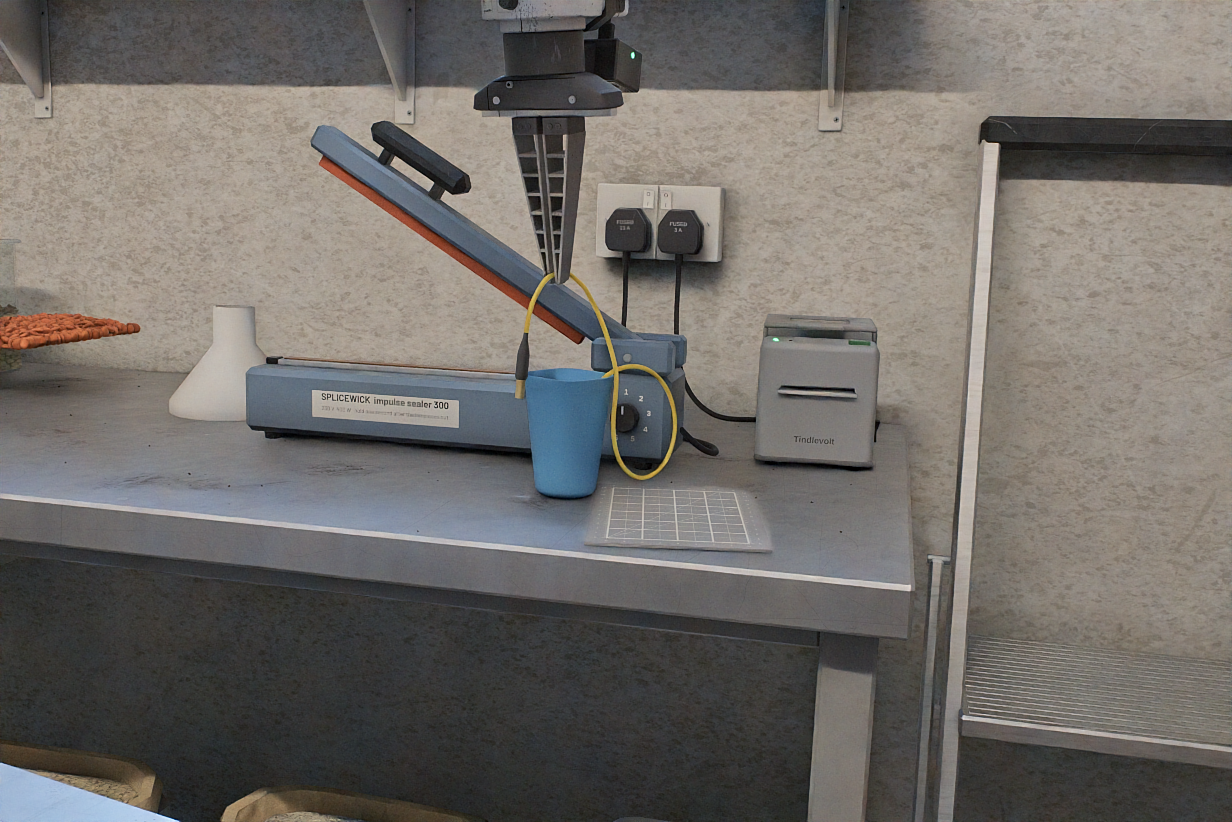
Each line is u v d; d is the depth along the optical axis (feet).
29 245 5.302
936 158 4.351
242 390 4.114
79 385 4.729
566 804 5.124
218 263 5.097
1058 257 4.307
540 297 3.599
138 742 5.596
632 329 4.720
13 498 3.006
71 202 5.217
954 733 3.810
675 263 4.450
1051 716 3.760
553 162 2.936
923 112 4.336
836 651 2.669
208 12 4.924
